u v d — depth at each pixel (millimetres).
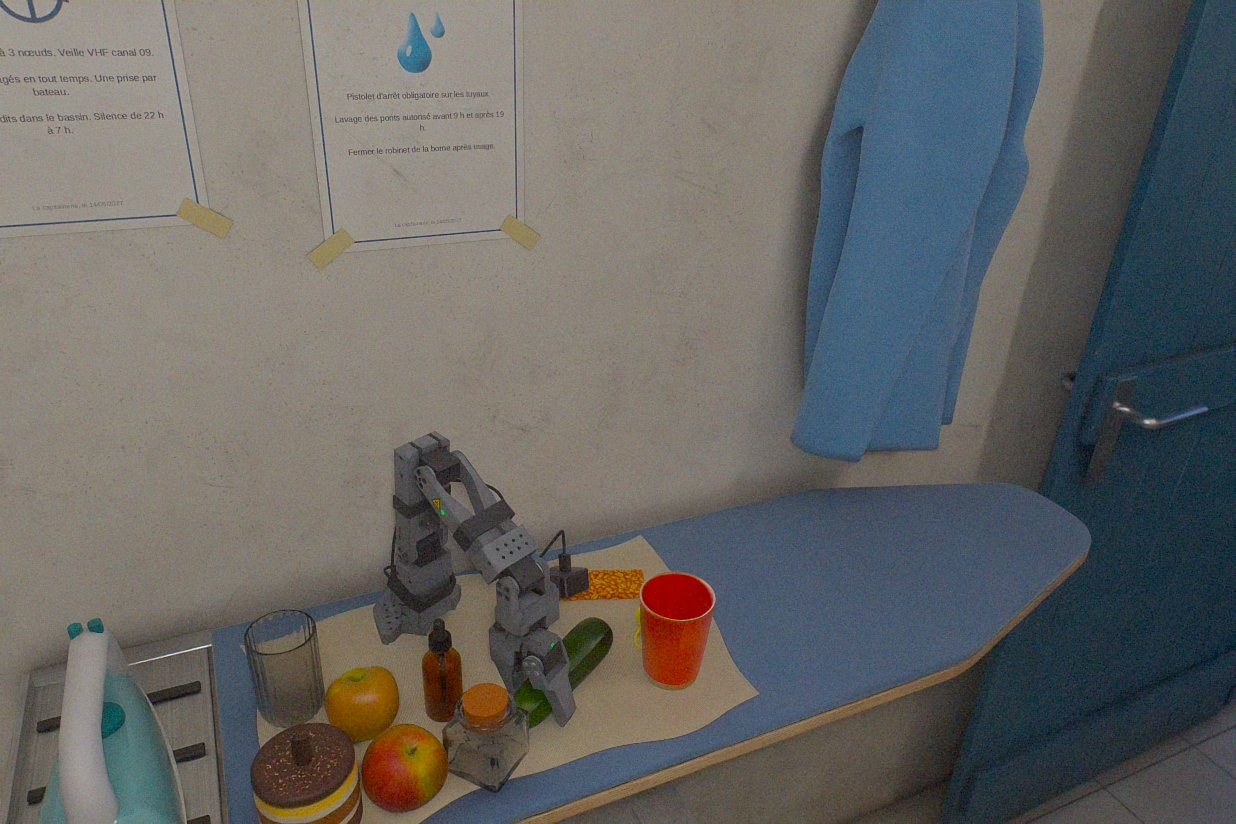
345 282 921
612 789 854
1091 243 1383
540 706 878
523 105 918
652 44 947
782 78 1030
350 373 967
